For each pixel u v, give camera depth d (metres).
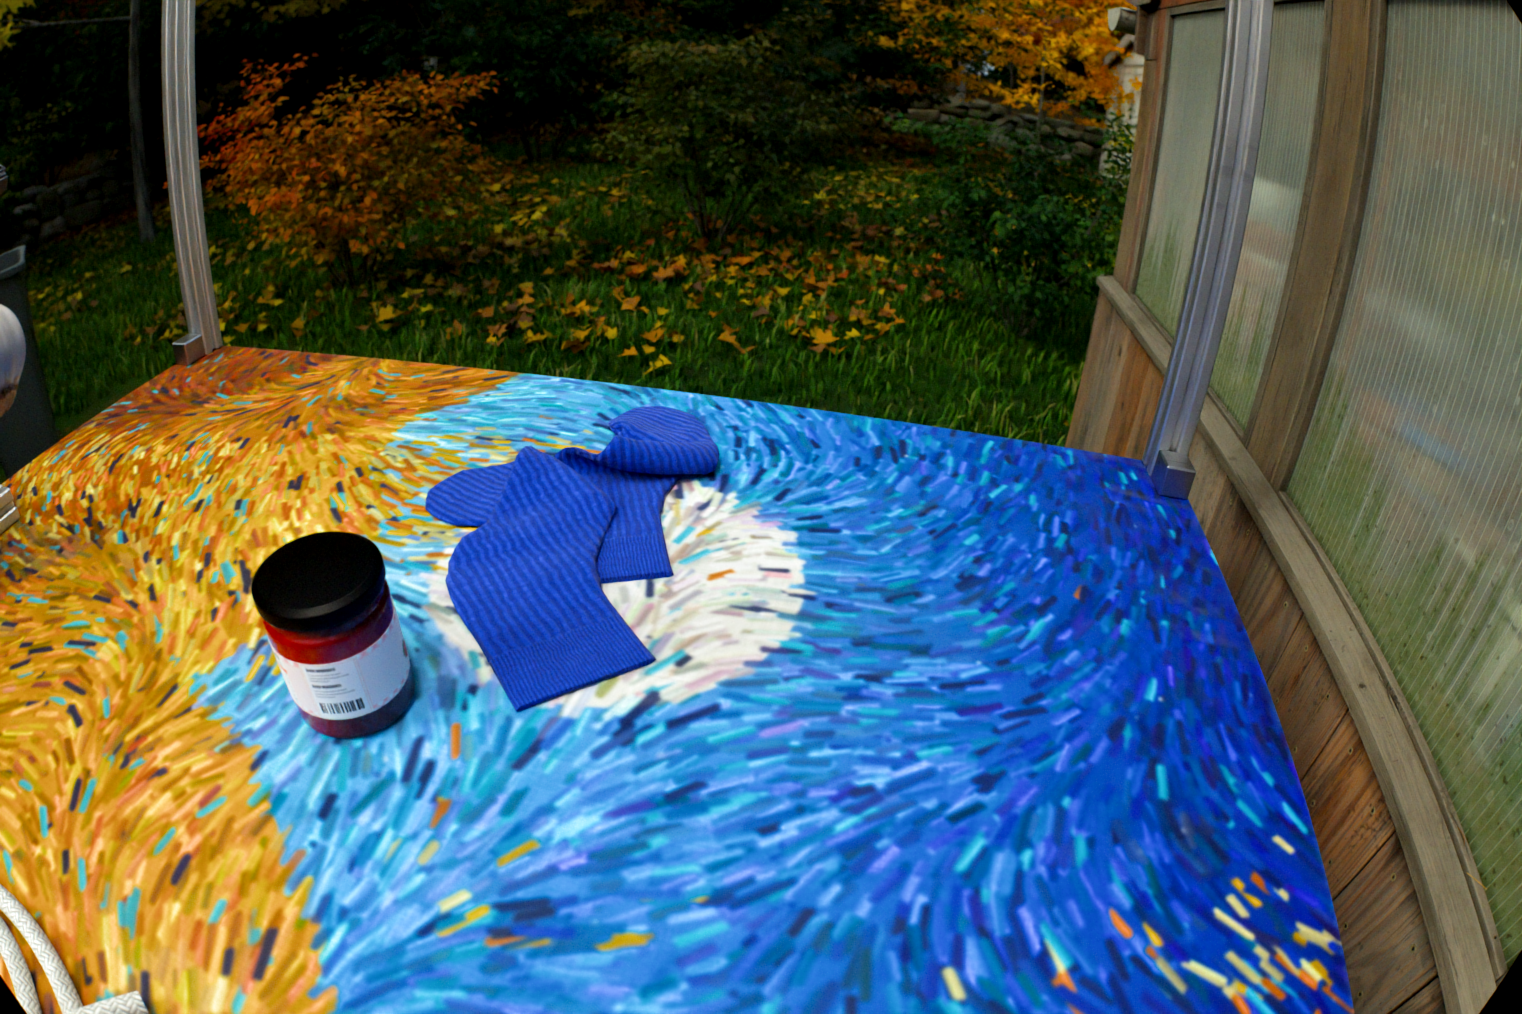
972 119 11.725
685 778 0.334
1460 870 0.309
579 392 0.668
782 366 2.919
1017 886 0.285
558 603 0.424
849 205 5.680
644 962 0.253
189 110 0.607
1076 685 0.391
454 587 0.428
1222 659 0.406
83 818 0.248
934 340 3.324
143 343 3.124
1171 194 1.166
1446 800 0.357
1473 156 0.376
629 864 0.292
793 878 0.291
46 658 0.328
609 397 0.662
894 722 0.368
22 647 0.330
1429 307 0.467
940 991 0.245
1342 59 0.551
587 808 0.315
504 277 3.819
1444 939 0.275
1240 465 0.800
